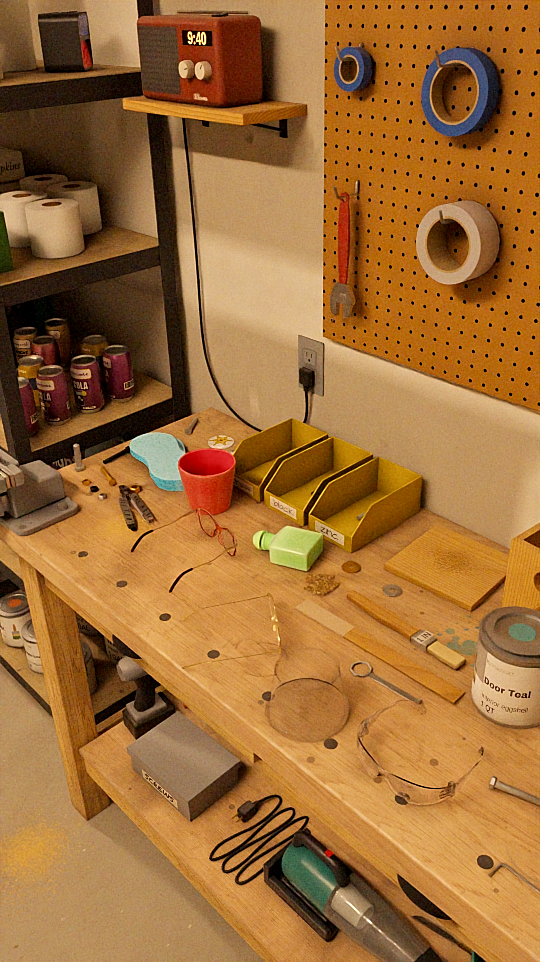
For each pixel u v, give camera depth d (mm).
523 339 1275
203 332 1913
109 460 1770
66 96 1557
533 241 1204
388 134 1319
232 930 1823
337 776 1062
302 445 1762
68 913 1865
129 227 1975
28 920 1854
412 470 1583
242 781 1861
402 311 1430
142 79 1541
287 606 1353
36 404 1920
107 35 1775
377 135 1335
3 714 2382
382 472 1613
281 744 1109
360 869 1669
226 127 1614
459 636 1281
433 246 1282
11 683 2488
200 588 1398
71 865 1967
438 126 1204
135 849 2000
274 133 1528
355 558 1459
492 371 1339
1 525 1589
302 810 1791
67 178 2098
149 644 1287
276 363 1762
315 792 1072
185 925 1835
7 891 1915
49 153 2118
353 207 1426
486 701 1124
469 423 1441
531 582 1235
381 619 1304
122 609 1357
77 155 2028
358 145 1370
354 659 1244
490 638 1093
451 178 1265
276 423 1837
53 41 1601
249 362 1829
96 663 2378
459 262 1309
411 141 1293
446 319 1368
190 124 1687
